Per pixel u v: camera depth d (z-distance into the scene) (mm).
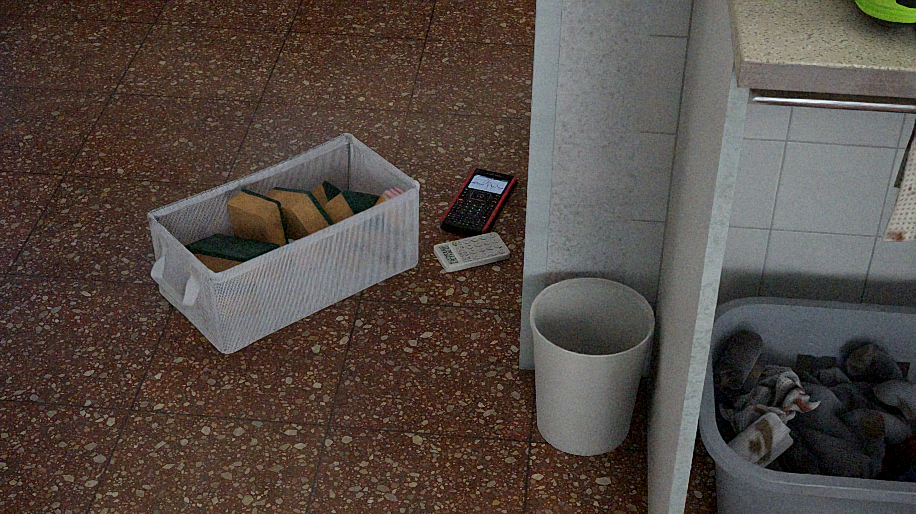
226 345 2230
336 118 2818
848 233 2013
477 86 2926
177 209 2306
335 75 2955
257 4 3208
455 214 2528
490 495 2008
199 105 2851
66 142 2735
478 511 1983
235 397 2164
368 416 2134
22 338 2268
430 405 2155
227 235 2338
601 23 1851
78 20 3135
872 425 1817
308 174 2460
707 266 1433
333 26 3128
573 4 1838
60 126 2781
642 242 2058
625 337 2091
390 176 2482
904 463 1877
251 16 3161
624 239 2058
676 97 1907
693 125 1677
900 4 1234
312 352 2250
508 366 2229
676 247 1805
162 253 2258
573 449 2069
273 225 2310
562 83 1911
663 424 1815
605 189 2008
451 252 2448
